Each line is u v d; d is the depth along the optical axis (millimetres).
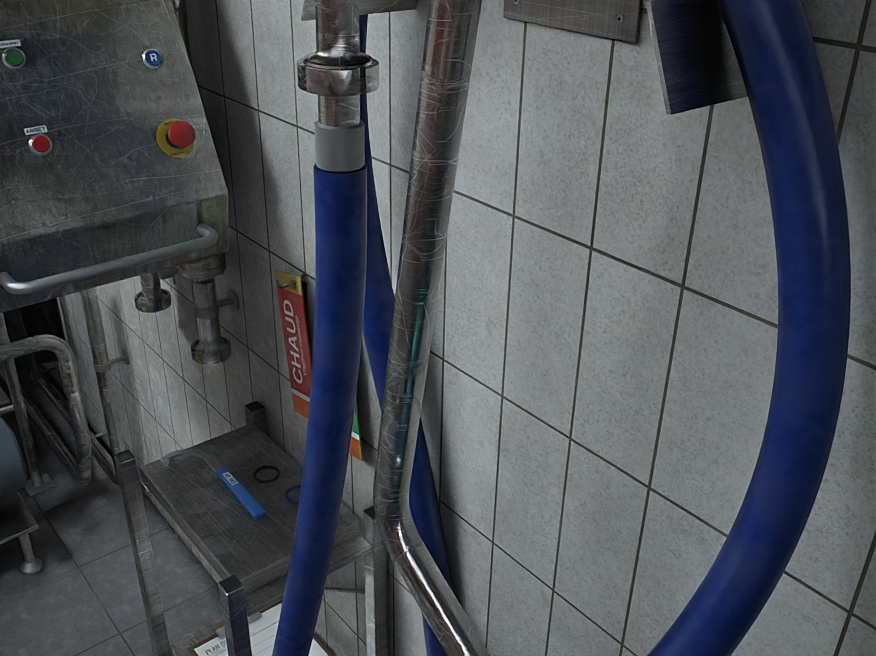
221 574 1403
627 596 1061
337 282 910
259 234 1557
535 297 1035
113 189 1267
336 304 923
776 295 782
